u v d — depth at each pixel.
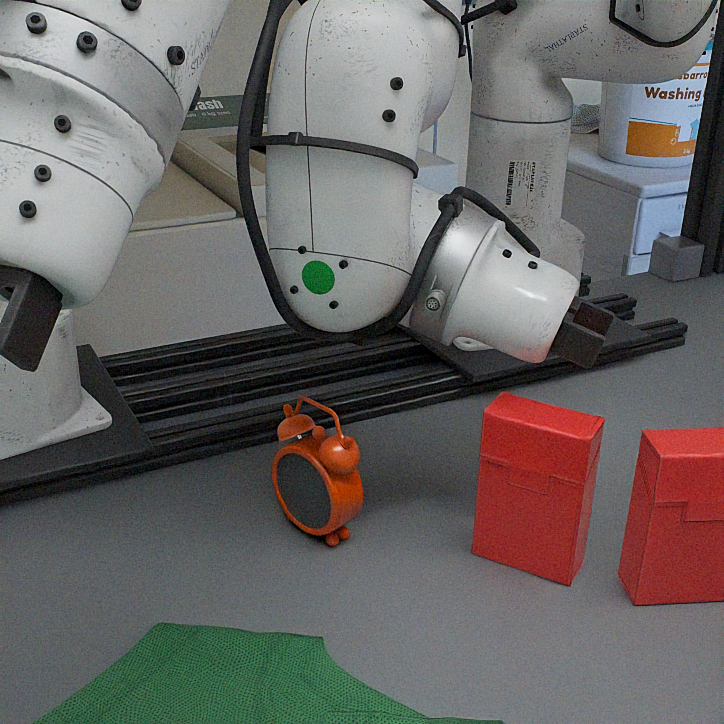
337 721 0.439
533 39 0.693
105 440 0.625
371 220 0.468
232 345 0.783
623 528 0.595
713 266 1.019
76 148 0.291
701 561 0.519
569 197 1.759
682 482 0.495
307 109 0.456
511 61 0.707
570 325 0.516
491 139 0.737
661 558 0.515
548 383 0.774
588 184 1.706
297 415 0.568
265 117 1.718
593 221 1.712
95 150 0.294
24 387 0.594
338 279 0.481
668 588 0.525
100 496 0.614
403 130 0.458
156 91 0.307
